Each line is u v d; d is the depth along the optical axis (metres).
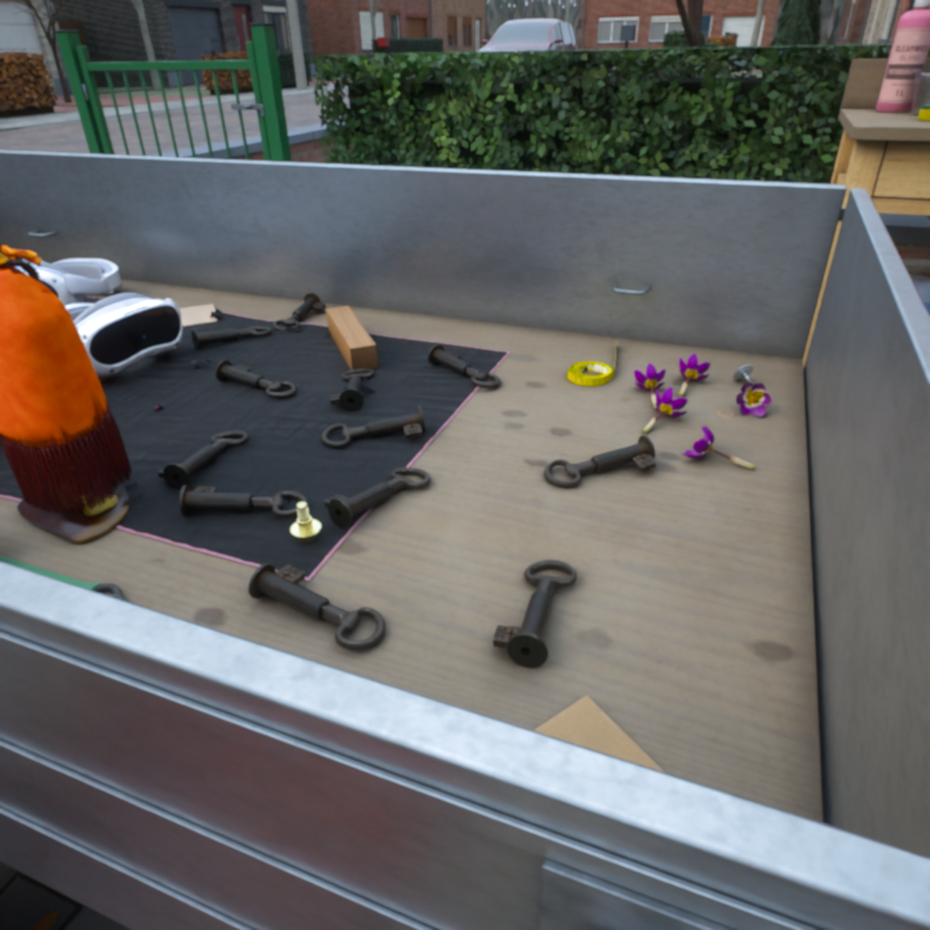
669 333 1.255
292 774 0.267
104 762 0.333
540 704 0.581
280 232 1.458
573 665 0.617
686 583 0.706
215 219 1.504
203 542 0.779
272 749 0.257
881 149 1.601
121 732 0.308
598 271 1.248
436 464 0.916
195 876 0.365
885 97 1.800
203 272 1.590
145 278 1.666
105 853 0.403
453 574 0.726
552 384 1.123
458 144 2.707
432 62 2.615
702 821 0.203
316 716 0.240
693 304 1.214
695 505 0.824
